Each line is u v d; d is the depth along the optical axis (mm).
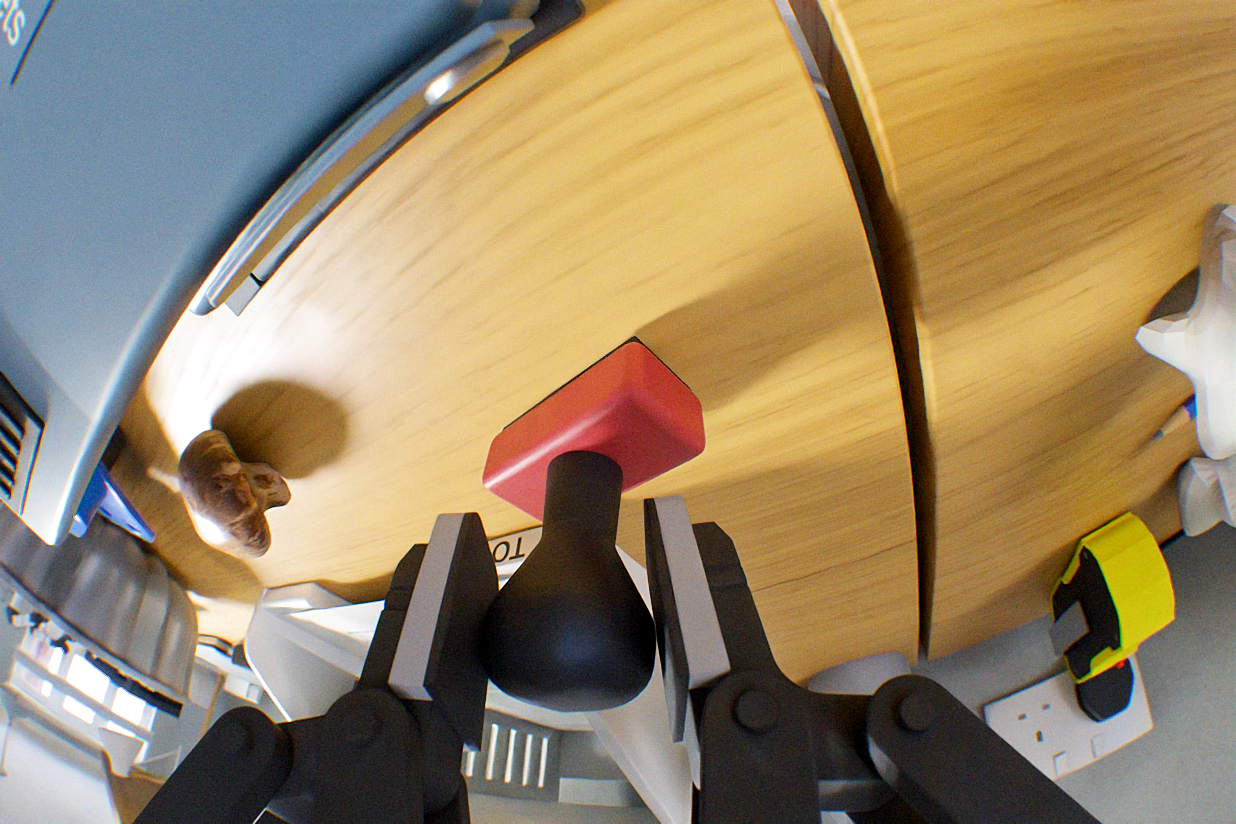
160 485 167
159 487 168
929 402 111
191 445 112
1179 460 127
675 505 80
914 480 203
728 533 152
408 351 104
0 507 121
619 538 155
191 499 106
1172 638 173
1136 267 72
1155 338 73
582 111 69
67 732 1763
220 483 108
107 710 2347
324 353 105
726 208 79
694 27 58
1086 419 110
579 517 85
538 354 104
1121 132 52
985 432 115
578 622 64
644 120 69
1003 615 241
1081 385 100
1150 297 76
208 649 445
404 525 159
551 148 73
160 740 2780
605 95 67
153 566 229
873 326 94
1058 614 209
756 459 125
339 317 98
